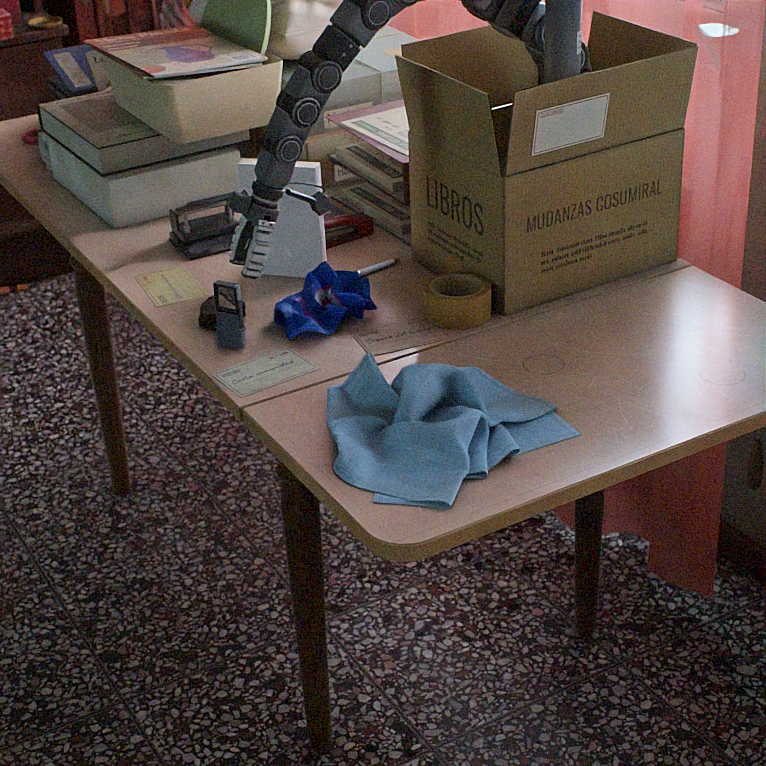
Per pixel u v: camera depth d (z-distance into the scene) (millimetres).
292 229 2228
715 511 2547
